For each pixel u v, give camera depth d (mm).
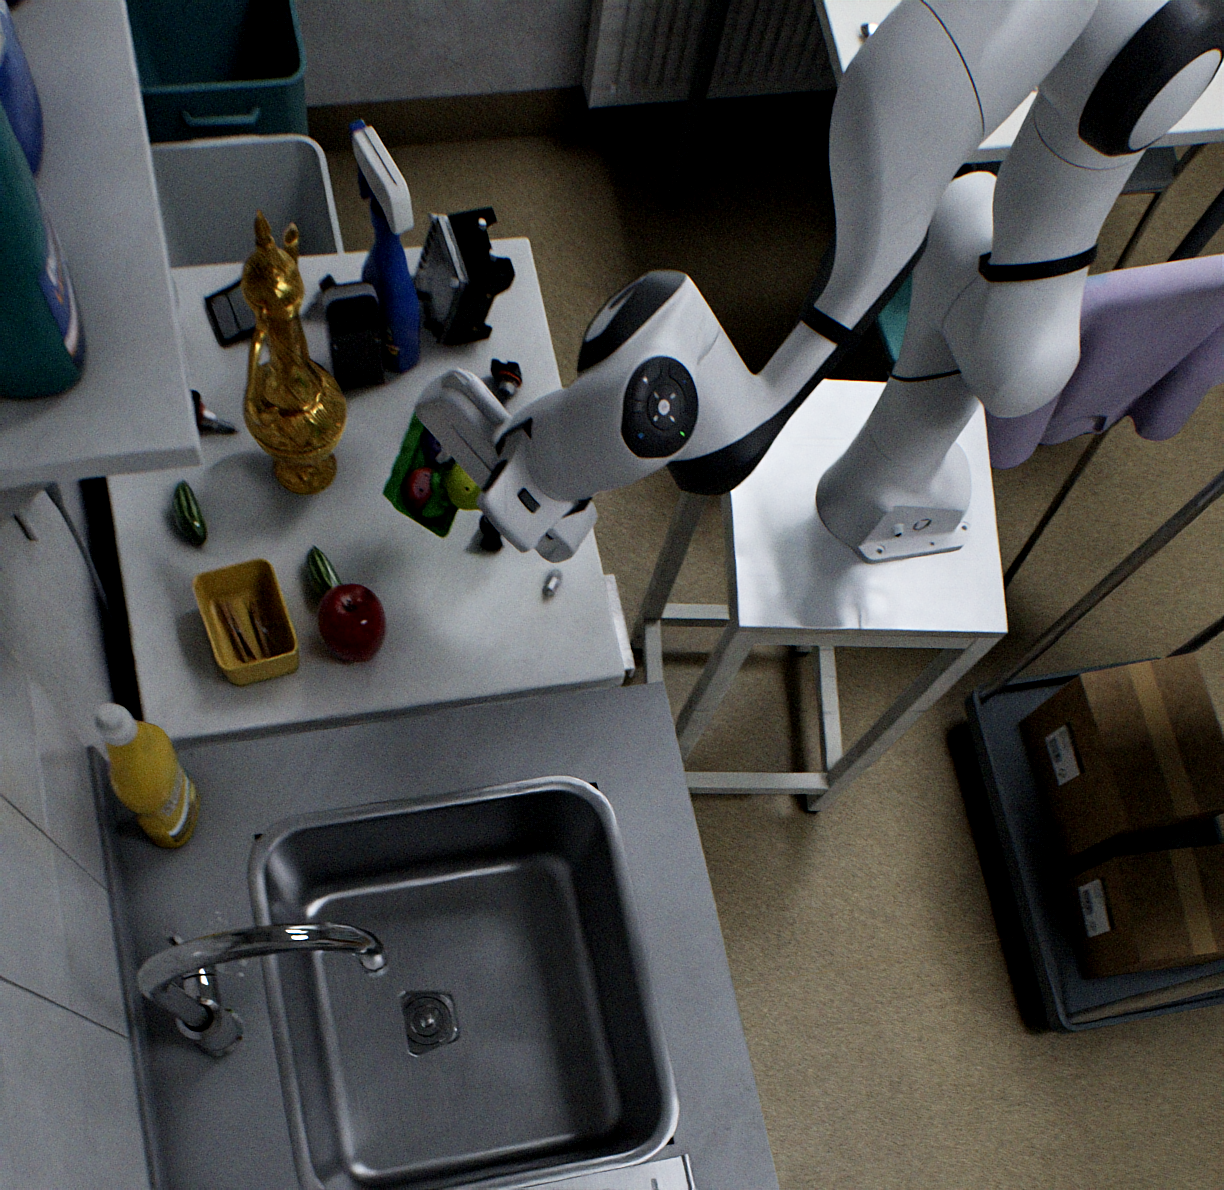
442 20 2033
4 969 697
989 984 2081
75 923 874
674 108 2294
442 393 919
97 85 738
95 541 1268
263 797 1068
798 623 1385
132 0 1807
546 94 2209
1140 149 800
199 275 1222
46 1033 755
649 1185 1040
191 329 1210
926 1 709
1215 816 1916
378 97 2152
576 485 883
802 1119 2002
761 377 882
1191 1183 2055
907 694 1638
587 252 2262
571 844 1203
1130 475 2301
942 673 1526
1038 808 2033
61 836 879
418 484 1057
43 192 721
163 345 711
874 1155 2004
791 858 2085
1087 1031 2085
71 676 1040
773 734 2123
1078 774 1919
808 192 2340
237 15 1862
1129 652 2230
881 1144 2009
